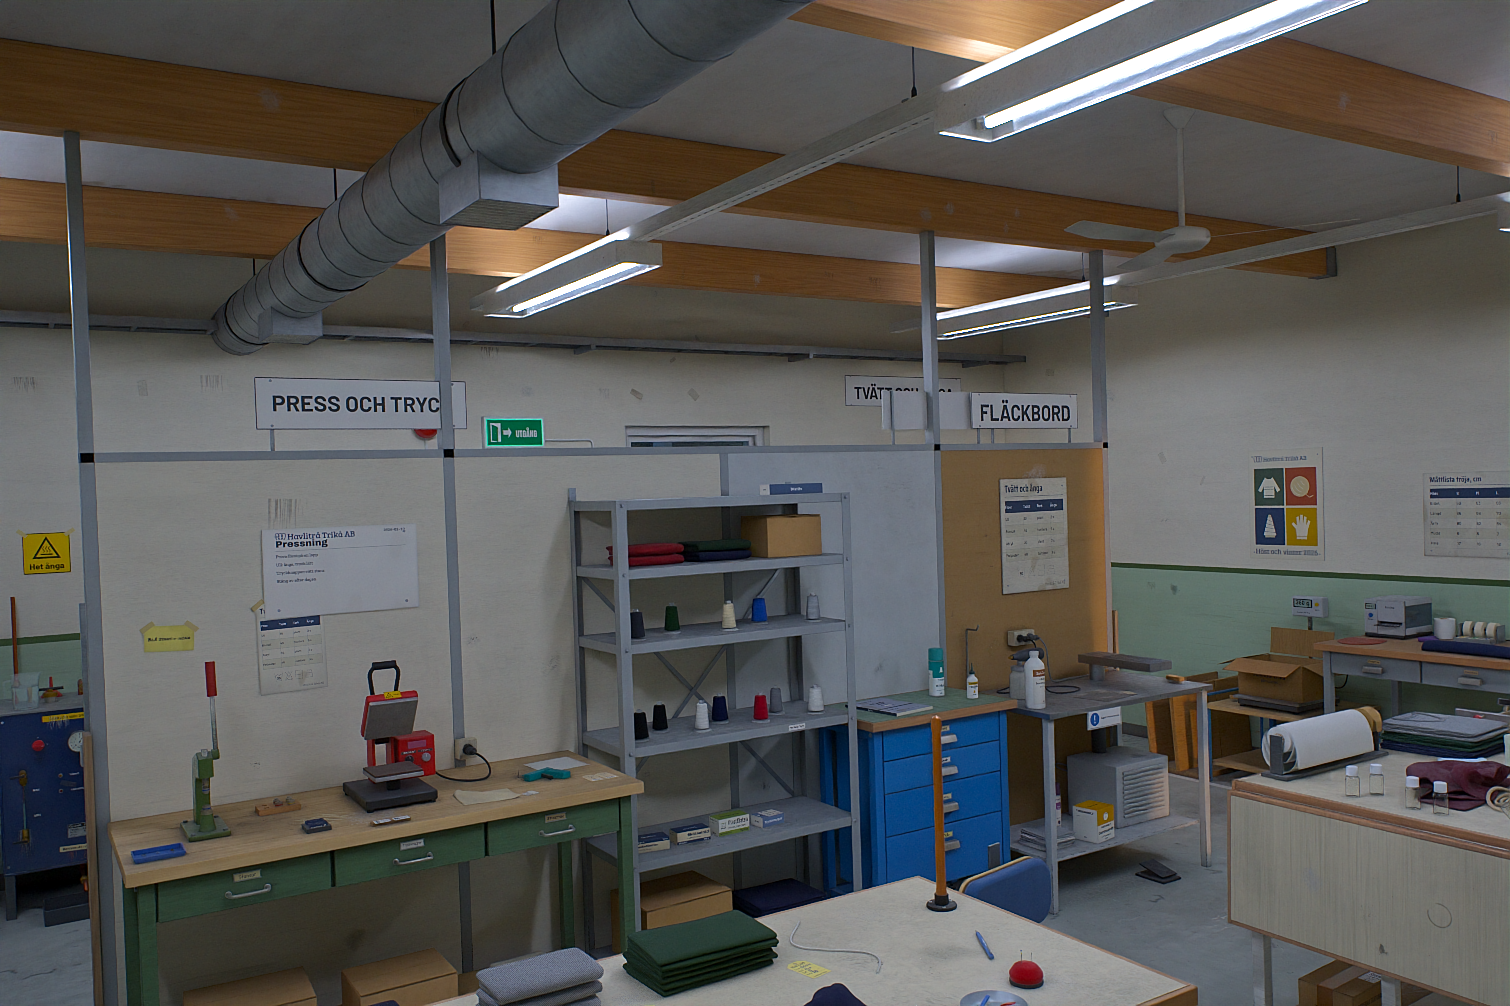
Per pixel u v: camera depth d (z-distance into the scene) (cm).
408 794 368.0
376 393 406.5
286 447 648.1
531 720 435.5
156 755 369.7
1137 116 456.3
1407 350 666.5
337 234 395.1
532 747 435.7
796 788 497.1
